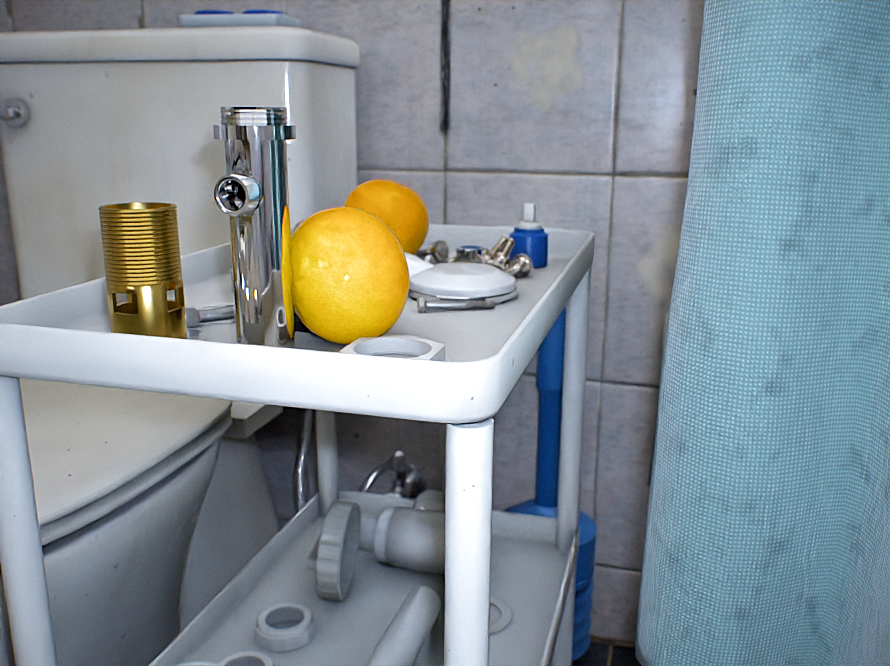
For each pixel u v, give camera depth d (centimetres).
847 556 47.7
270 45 83.0
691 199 46.3
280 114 42.1
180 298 47.7
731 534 46.8
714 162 44.1
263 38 83.0
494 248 70.8
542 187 98.9
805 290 43.6
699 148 45.5
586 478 106.6
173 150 89.5
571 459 81.0
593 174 97.1
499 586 77.7
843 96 42.0
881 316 44.6
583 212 98.4
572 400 79.4
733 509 46.3
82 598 63.5
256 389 38.7
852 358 45.7
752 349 43.9
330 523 72.5
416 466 112.9
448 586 39.1
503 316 55.3
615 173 96.4
